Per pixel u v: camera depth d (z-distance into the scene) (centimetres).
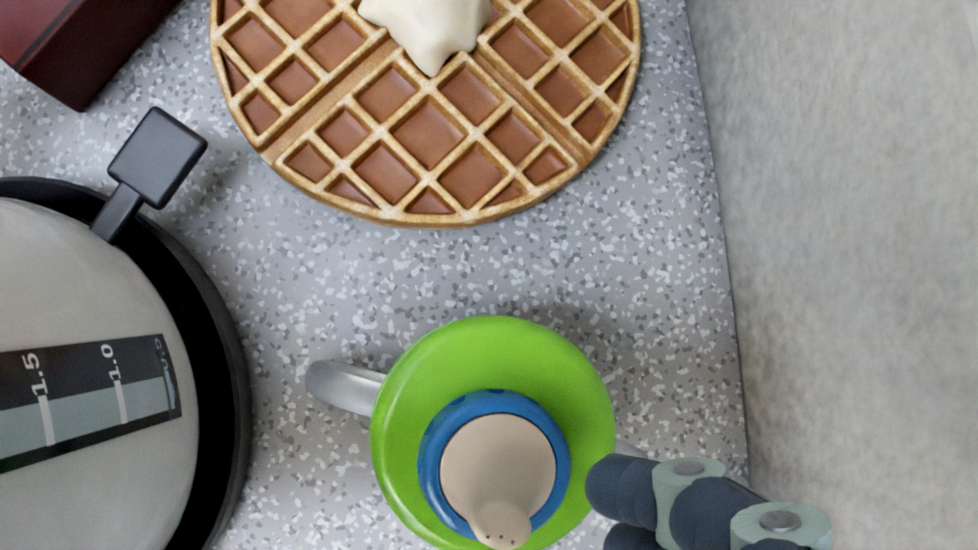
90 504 14.5
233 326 24.8
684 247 27.6
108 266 19.3
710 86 27.8
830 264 21.0
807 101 21.1
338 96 25.4
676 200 27.7
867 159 18.5
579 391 18.9
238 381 23.2
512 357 18.8
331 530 25.1
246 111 24.7
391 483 18.1
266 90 24.4
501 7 25.9
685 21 28.5
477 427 17.3
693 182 27.9
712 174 28.0
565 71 26.2
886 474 18.7
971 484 15.2
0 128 24.7
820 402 22.1
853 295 19.9
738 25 24.7
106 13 22.2
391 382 18.5
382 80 25.4
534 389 18.8
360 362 25.8
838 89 19.4
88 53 22.9
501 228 26.8
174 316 22.0
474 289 26.5
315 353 25.6
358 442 25.5
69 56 22.0
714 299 27.6
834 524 21.5
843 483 20.9
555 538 18.6
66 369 14.3
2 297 13.1
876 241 18.6
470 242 26.6
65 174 24.9
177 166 21.5
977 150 14.3
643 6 28.3
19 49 20.0
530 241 26.9
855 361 20.0
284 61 24.6
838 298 20.7
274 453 25.1
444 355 18.6
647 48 28.1
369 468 25.5
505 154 25.8
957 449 15.7
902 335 17.8
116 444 15.9
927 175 16.2
